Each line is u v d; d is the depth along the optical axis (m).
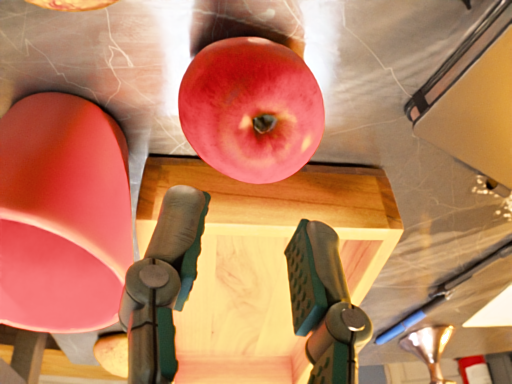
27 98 0.216
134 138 0.251
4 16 0.186
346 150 0.268
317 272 0.118
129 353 0.087
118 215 0.196
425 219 0.327
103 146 0.212
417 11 0.200
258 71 0.168
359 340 0.103
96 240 0.171
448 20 0.203
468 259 0.378
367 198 0.258
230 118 0.171
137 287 0.093
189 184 0.247
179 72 0.220
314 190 0.257
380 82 0.231
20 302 0.224
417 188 0.299
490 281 0.416
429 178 0.292
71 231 0.161
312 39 0.210
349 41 0.212
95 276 0.236
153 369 0.080
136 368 0.082
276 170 0.186
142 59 0.213
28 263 0.237
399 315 0.455
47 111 0.203
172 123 0.245
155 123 0.244
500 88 0.214
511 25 0.186
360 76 0.228
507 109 0.225
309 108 0.177
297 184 0.258
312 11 0.199
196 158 0.266
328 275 0.117
